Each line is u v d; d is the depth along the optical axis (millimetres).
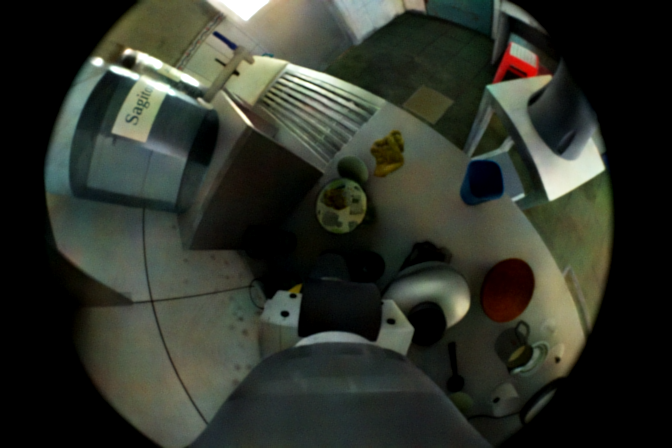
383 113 392
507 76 709
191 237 313
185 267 310
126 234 225
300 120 598
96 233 157
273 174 348
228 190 302
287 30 1058
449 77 998
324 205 310
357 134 421
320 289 109
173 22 435
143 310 175
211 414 128
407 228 346
